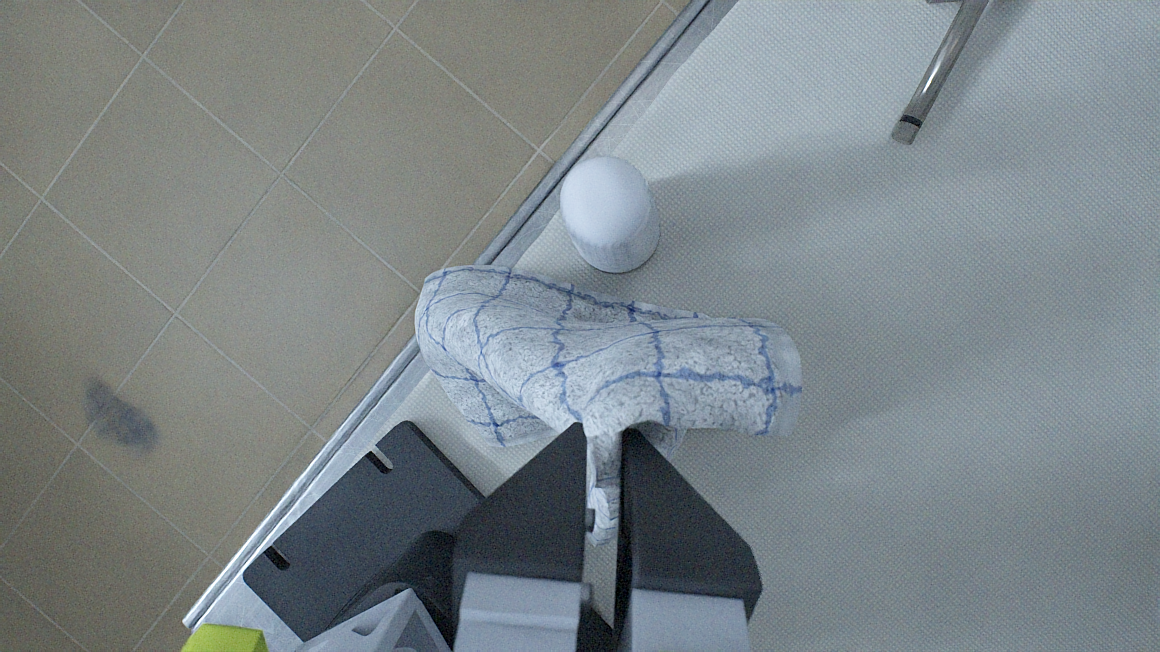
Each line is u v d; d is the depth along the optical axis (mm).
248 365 1214
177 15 1162
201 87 1172
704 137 331
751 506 347
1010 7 320
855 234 332
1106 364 333
